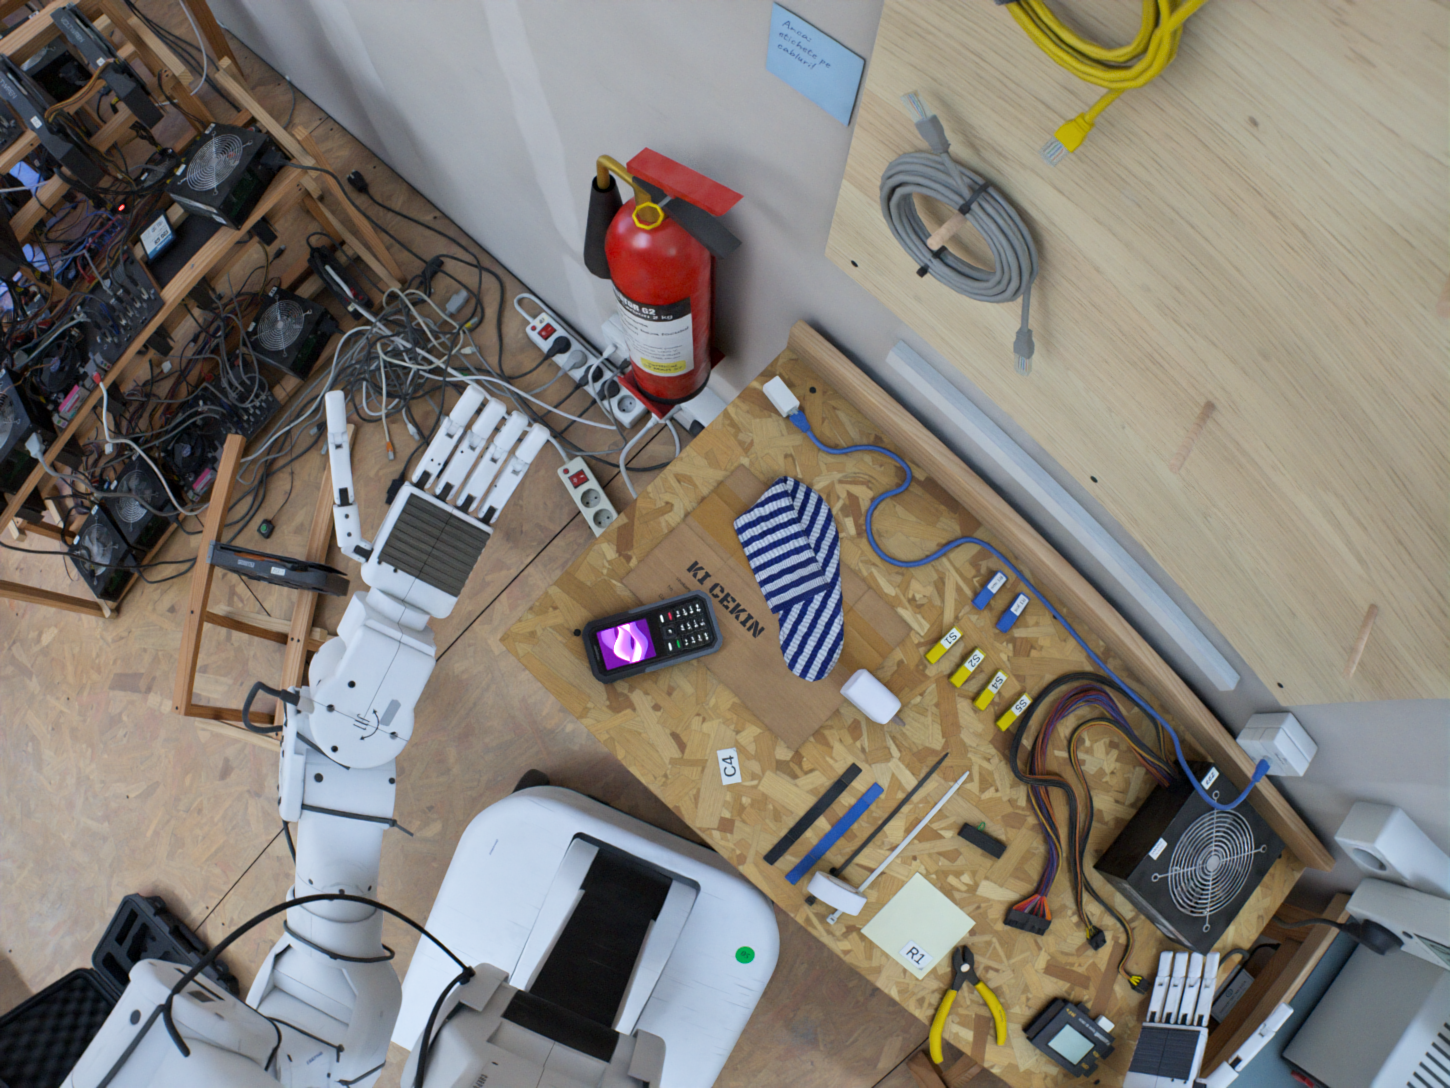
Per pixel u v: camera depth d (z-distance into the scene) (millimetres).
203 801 1577
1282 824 768
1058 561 814
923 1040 1485
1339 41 226
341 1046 589
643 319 895
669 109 725
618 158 899
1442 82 213
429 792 1591
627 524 874
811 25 491
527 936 1185
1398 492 358
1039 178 437
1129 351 494
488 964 807
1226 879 710
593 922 1018
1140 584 716
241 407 1701
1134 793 816
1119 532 711
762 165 694
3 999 1466
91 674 1627
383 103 1423
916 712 837
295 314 1719
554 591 862
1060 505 730
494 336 1767
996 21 359
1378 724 535
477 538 661
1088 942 782
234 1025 403
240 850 1559
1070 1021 750
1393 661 450
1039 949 785
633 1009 1118
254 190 1254
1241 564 553
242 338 1650
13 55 952
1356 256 287
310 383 1752
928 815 815
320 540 1421
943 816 816
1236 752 773
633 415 1689
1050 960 782
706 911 1194
